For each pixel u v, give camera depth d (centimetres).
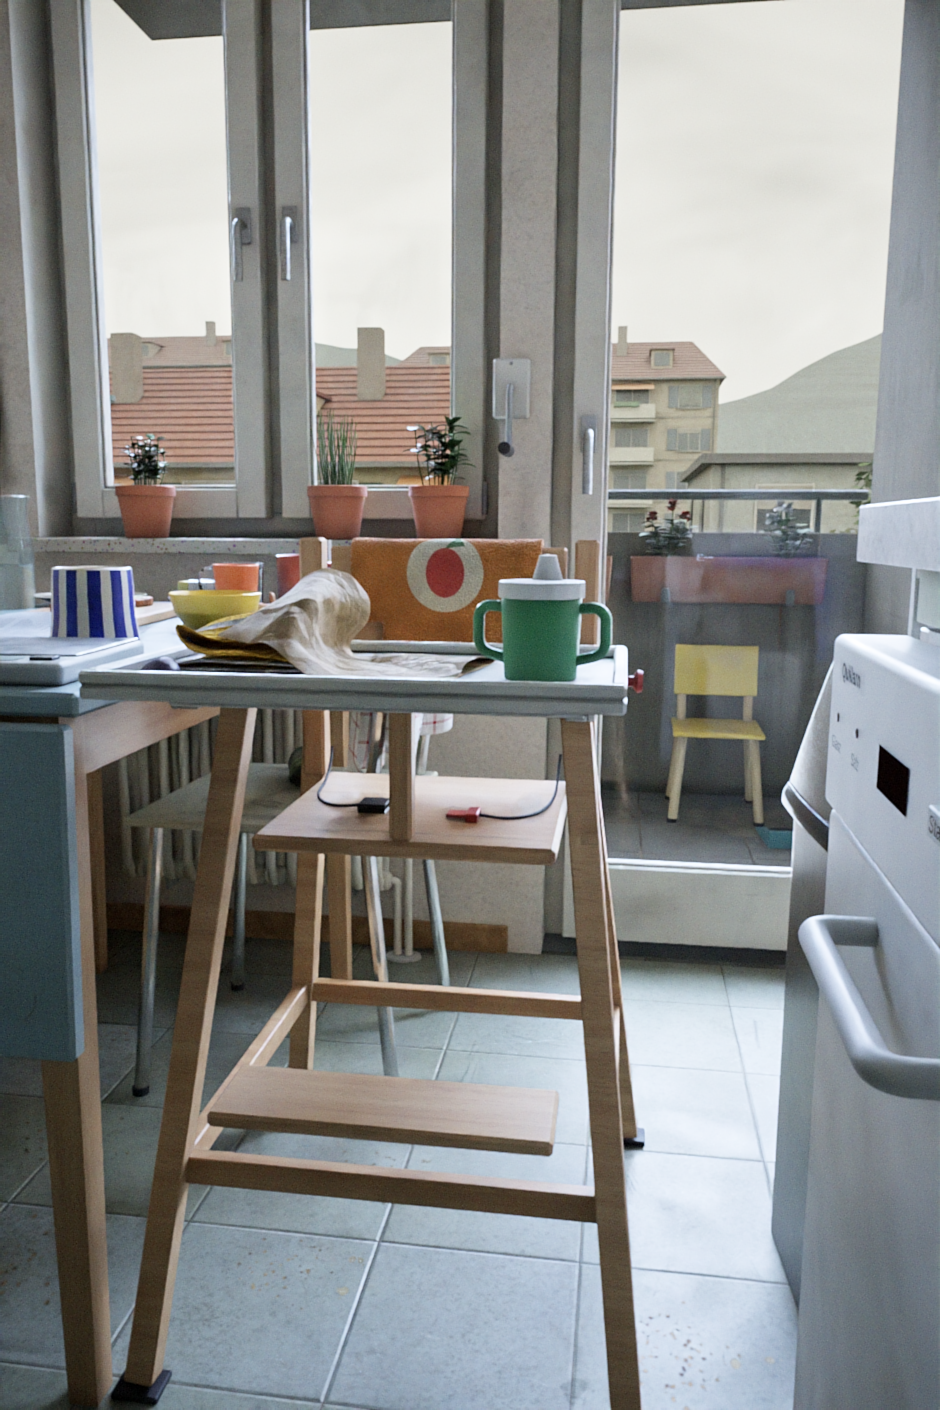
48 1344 115.1
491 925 221.8
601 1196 102.1
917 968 49.3
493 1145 99.2
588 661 90.5
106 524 235.7
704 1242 132.3
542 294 201.1
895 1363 51.0
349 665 98.6
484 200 207.8
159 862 161.4
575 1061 177.2
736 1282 125.3
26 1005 92.2
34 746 89.0
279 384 219.5
